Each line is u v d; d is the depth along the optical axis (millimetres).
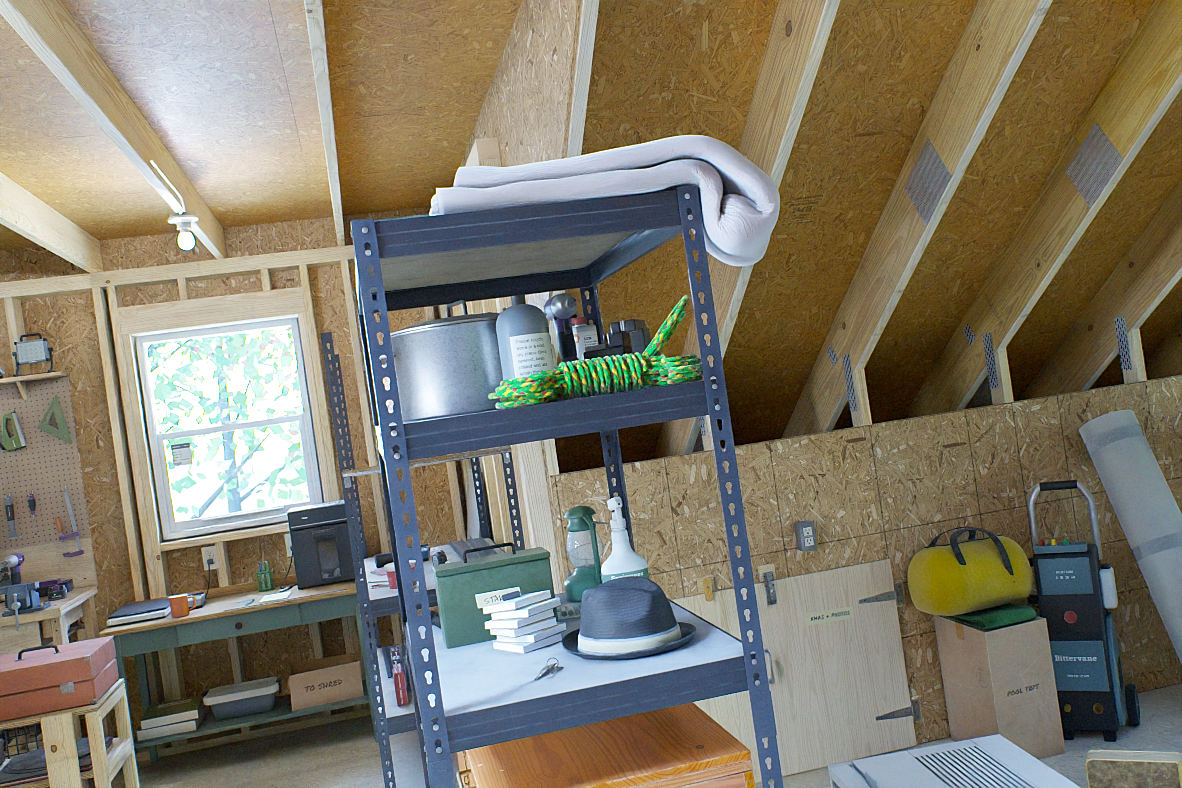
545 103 2896
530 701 1810
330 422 5663
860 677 3957
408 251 1793
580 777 1923
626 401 1864
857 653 3958
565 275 2776
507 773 1998
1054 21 3124
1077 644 3793
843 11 2905
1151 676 4236
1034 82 3317
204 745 5342
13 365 5218
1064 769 3609
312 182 4853
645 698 1854
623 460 4658
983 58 2992
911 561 3932
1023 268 3928
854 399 4062
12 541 5167
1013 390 5002
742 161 1855
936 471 4070
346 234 5715
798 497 3948
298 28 2983
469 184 1819
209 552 5362
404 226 1793
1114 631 3864
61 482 5222
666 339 1968
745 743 3854
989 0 2930
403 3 2912
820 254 3778
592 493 3784
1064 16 3117
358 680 5127
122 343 5328
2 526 5160
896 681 3987
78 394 5406
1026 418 4159
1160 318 4769
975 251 3993
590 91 2923
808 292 3952
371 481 5697
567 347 2335
